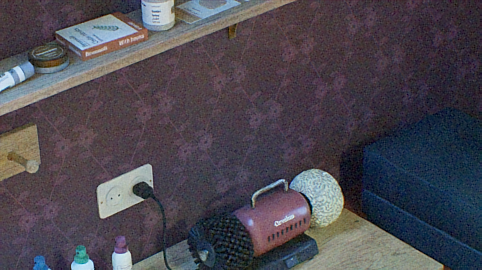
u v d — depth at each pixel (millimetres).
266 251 2699
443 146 2937
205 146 2818
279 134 2947
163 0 2423
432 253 2885
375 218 3010
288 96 2915
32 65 2346
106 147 2646
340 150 3103
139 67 2614
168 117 2717
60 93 2519
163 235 2701
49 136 2545
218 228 2624
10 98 2269
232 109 2823
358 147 3141
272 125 2921
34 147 2511
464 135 2972
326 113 3018
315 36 2890
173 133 2744
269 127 2917
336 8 2896
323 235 2839
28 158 2513
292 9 2812
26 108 2483
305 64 2907
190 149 2794
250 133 2888
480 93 3368
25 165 2425
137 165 2718
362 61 3023
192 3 2554
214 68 2741
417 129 3010
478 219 2721
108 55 2385
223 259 2614
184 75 2697
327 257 2768
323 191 2739
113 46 2392
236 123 2848
